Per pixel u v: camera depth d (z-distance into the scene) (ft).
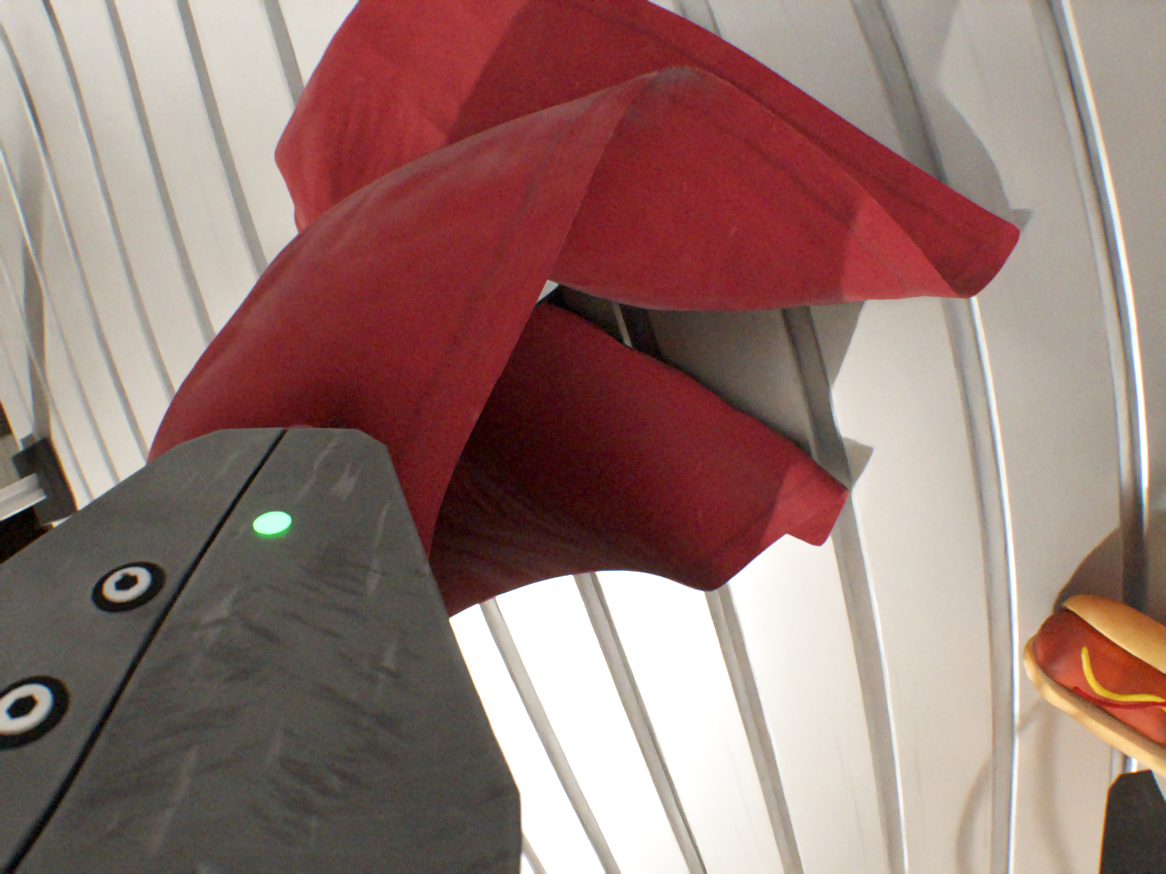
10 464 2.308
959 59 0.545
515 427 0.859
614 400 0.792
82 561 0.211
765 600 0.827
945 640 0.756
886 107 0.590
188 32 0.857
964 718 0.780
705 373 0.757
